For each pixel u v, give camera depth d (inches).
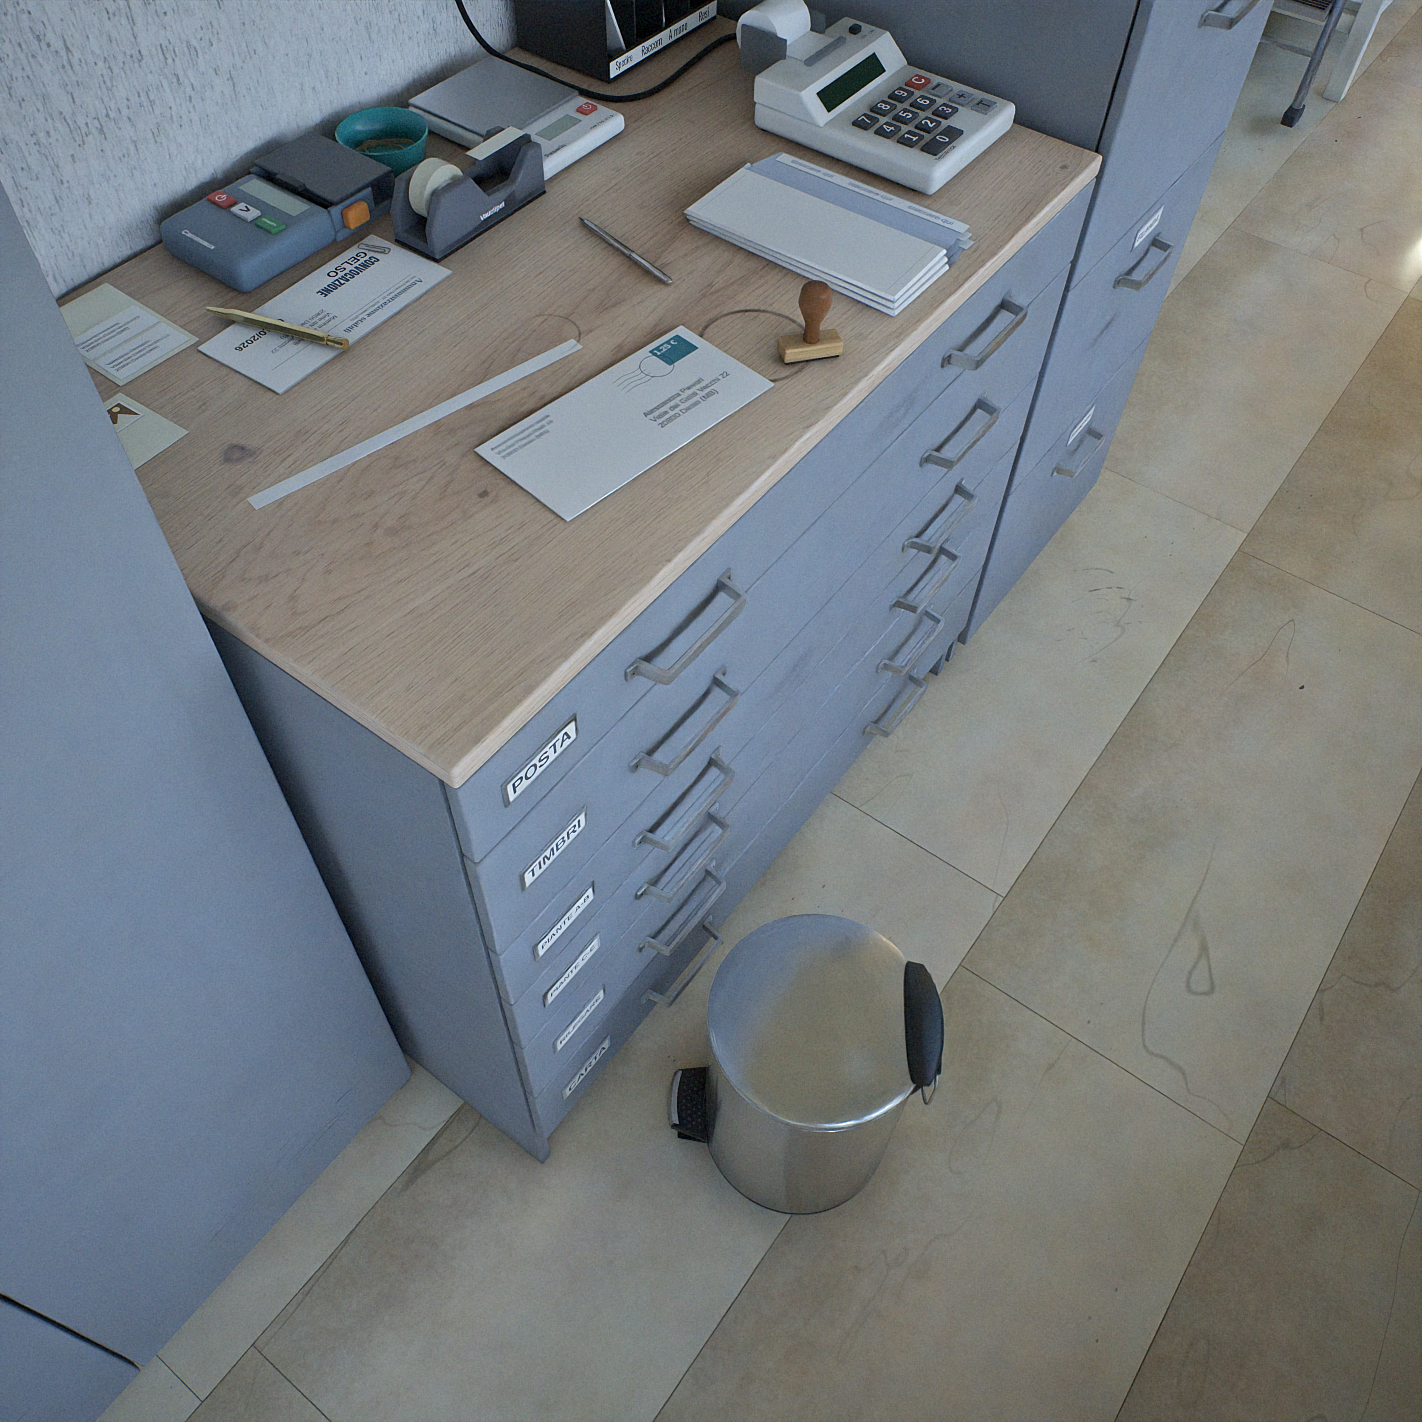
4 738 29.16
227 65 43.96
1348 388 94.75
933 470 52.19
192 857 37.14
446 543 36.07
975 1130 59.98
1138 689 76.61
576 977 46.94
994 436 57.41
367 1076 54.92
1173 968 65.35
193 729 34.37
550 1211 57.29
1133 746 73.99
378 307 42.60
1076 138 50.97
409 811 35.44
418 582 35.13
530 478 37.62
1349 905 67.85
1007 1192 58.26
